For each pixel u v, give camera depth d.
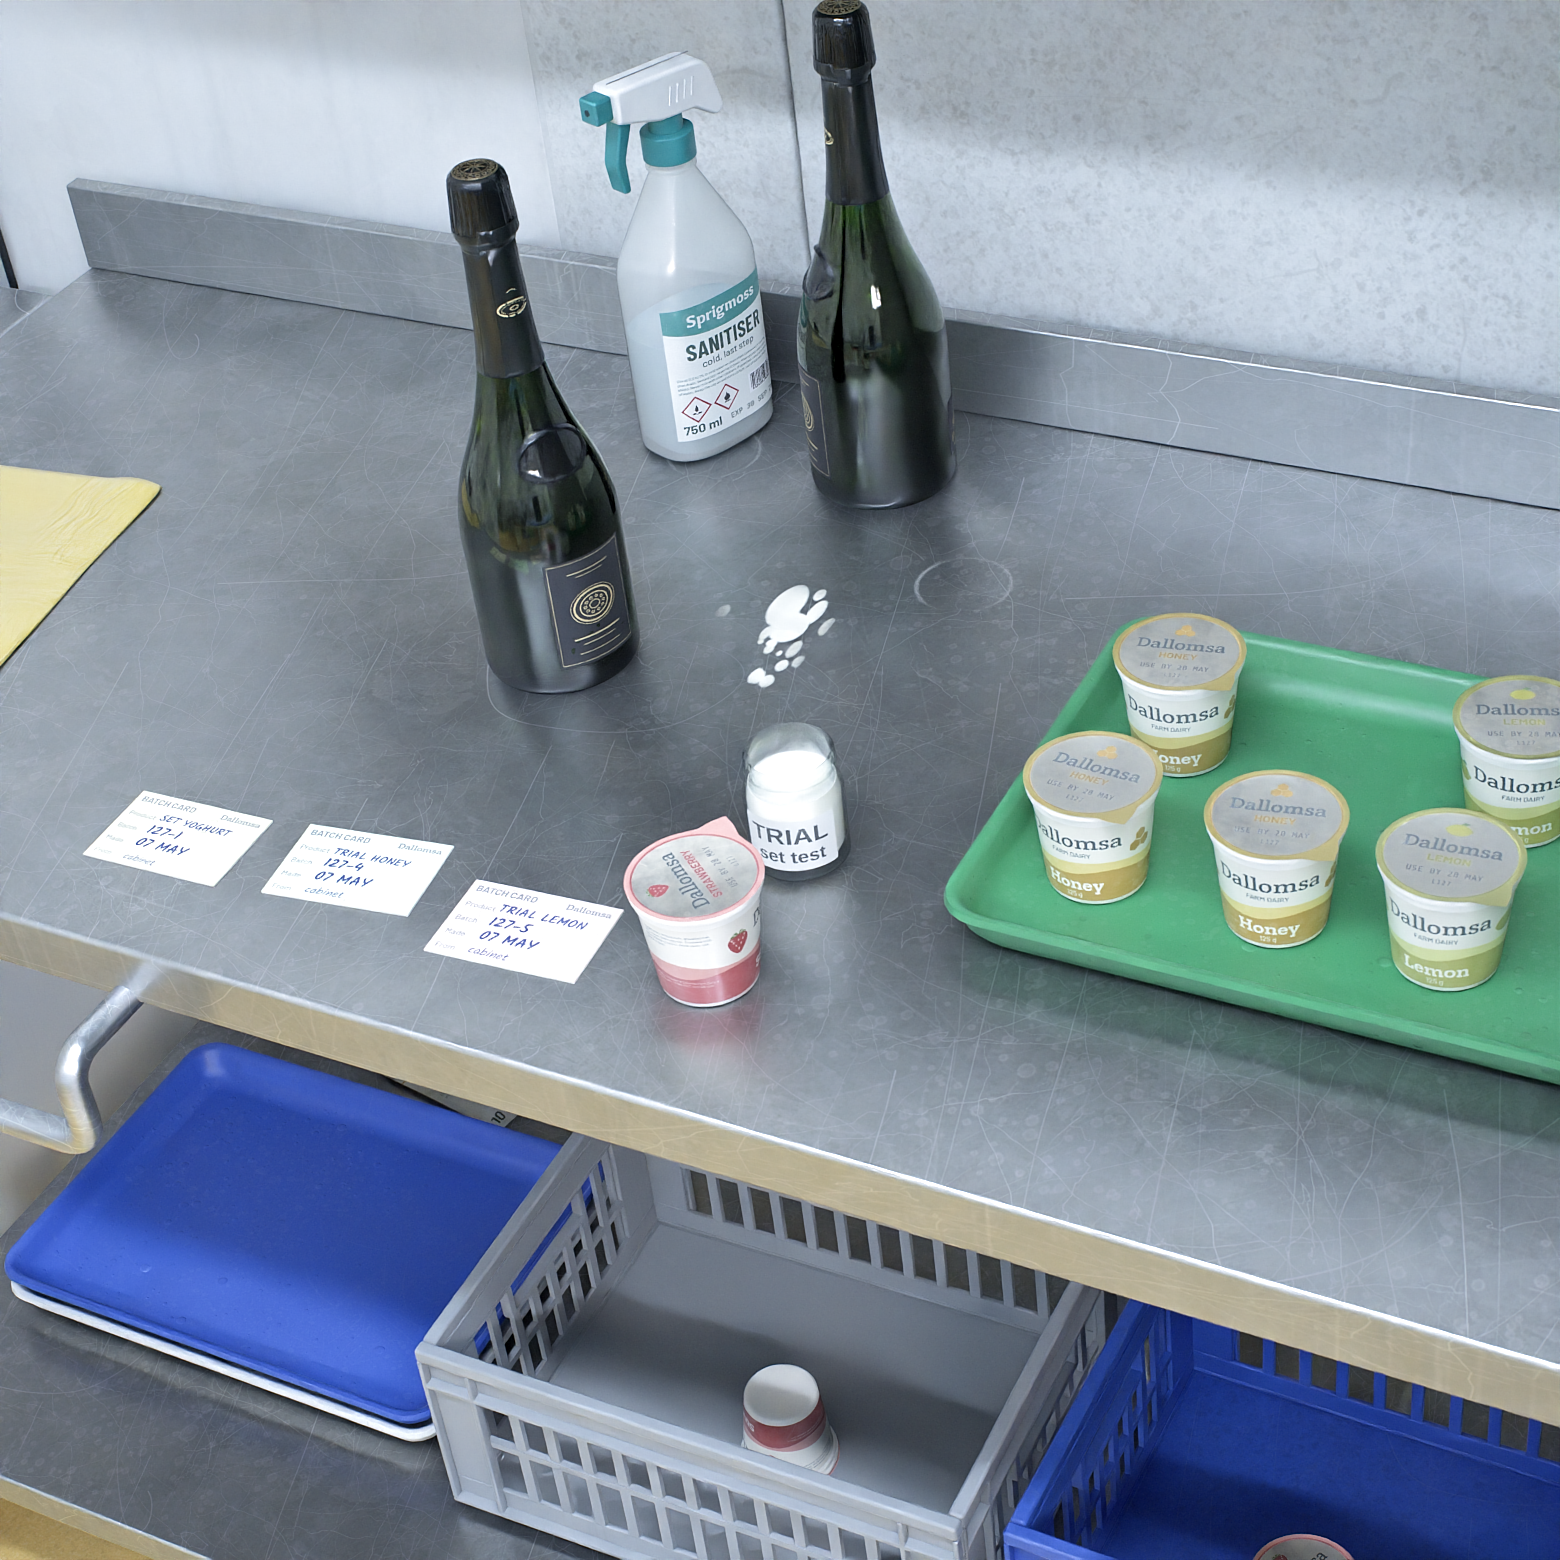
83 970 1.567
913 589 1.727
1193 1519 1.938
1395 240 1.747
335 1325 2.147
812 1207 2.118
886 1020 1.428
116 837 1.614
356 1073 2.398
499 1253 1.987
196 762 1.666
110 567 1.846
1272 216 1.776
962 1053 1.404
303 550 1.837
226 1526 2.037
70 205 2.271
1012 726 1.609
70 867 1.599
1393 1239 1.279
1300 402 1.758
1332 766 1.545
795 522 1.800
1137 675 1.516
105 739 1.694
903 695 1.643
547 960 1.490
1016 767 1.579
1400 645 1.629
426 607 1.769
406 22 2.003
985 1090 1.382
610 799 1.595
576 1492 2.012
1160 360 1.787
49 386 2.049
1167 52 1.742
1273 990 1.372
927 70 1.829
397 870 1.563
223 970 1.514
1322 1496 1.941
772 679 1.668
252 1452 2.088
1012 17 1.777
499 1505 1.997
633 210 2.009
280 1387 2.095
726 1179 2.141
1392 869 1.371
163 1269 2.212
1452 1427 1.945
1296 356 1.829
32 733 1.707
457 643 1.734
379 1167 2.275
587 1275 2.190
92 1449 2.106
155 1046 2.563
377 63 2.037
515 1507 2.003
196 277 2.144
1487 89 1.661
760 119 1.912
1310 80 1.709
